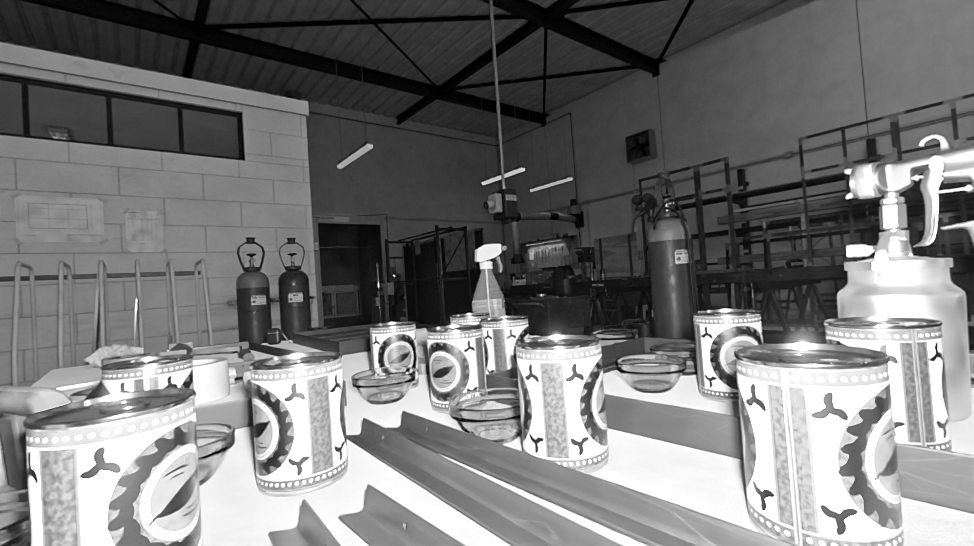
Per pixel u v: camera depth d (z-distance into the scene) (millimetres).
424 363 824
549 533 264
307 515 291
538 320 3828
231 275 3518
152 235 3224
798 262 3303
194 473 263
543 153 11220
